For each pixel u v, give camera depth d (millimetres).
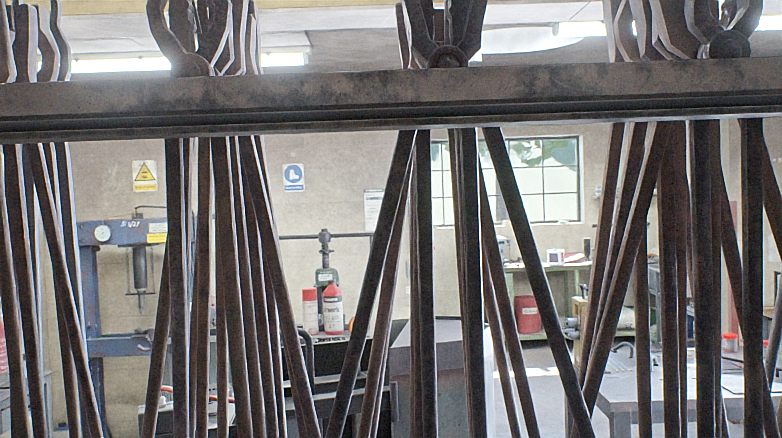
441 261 8725
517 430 759
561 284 8755
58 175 739
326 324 3293
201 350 666
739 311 669
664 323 637
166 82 535
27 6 662
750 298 560
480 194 675
